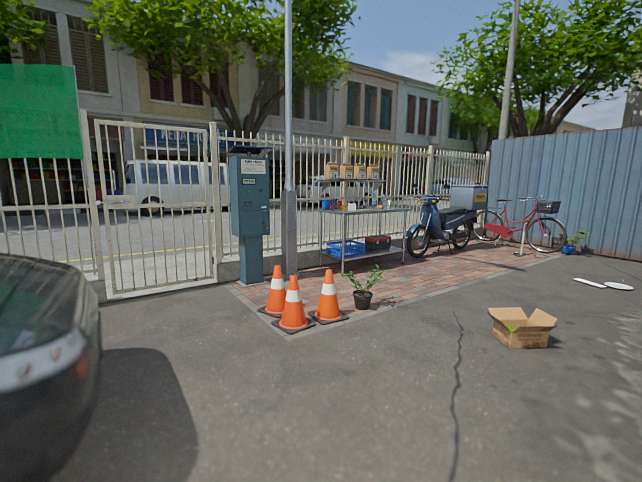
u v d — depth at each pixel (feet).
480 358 7.879
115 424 5.653
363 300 10.563
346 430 5.577
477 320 10.013
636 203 17.328
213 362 7.580
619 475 4.781
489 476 4.741
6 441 3.254
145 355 7.844
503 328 8.617
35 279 5.422
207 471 4.770
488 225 21.854
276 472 4.766
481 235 24.294
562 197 20.131
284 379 6.970
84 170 10.270
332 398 6.385
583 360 7.836
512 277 14.504
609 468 4.896
